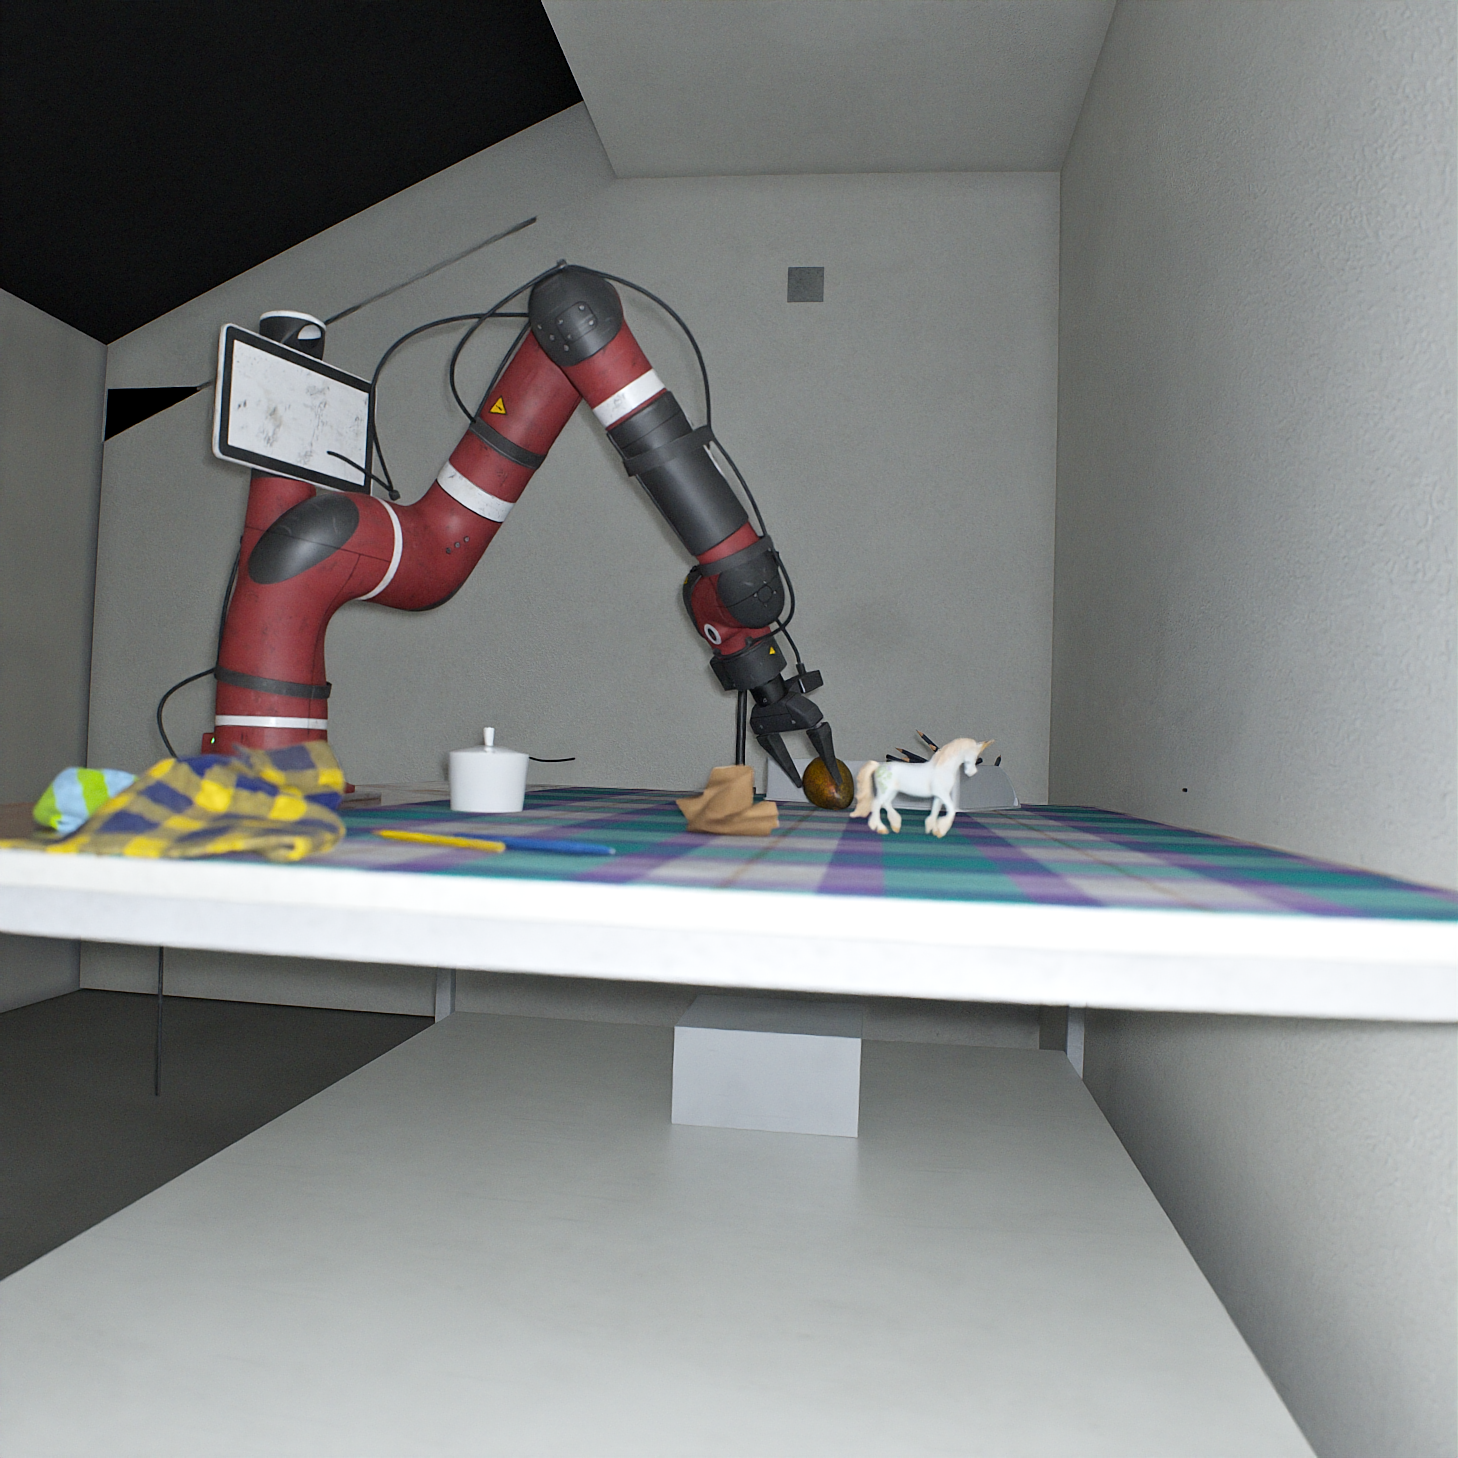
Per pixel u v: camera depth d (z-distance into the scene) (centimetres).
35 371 299.7
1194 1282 115.9
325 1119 158.1
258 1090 241.3
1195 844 113.1
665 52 252.5
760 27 242.2
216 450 128.6
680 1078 163.0
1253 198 143.0
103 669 326.9
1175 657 177.0
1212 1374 97.6
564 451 312.3
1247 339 145.2
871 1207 134.6
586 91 269.2
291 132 278.2
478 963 66.1
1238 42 148.7
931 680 299.5
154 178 272.8
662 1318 106.0
